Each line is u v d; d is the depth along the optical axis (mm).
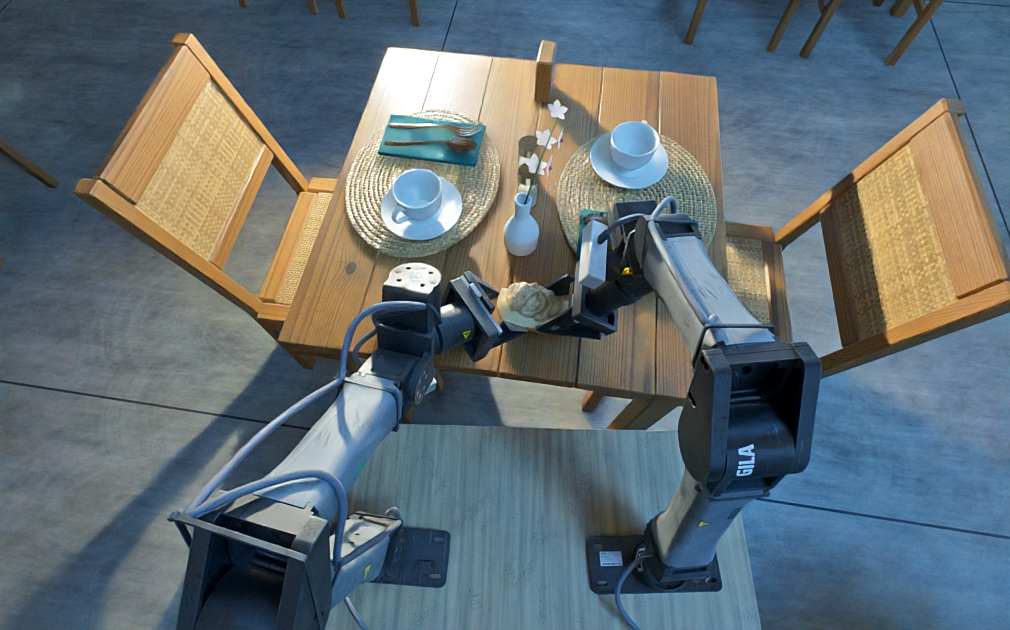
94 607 1273
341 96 2092
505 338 692
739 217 1786
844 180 1019
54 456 1444
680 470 748
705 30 2248
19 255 1758
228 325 1624
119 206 811
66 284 1702
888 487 1374
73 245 1774
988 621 1232
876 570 1284
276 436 1461
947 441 1426
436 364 762
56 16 2362
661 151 914
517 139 963
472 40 2240
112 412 1500
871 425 1450
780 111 2016
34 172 1812
